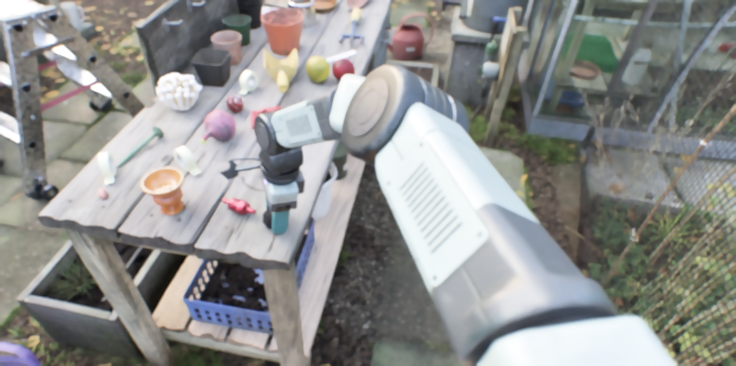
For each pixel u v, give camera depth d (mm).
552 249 287
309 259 1555
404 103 391
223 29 1560
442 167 328
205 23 1433
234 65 1386
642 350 216
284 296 968
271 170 746
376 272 1808
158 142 1094
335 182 1854
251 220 907
